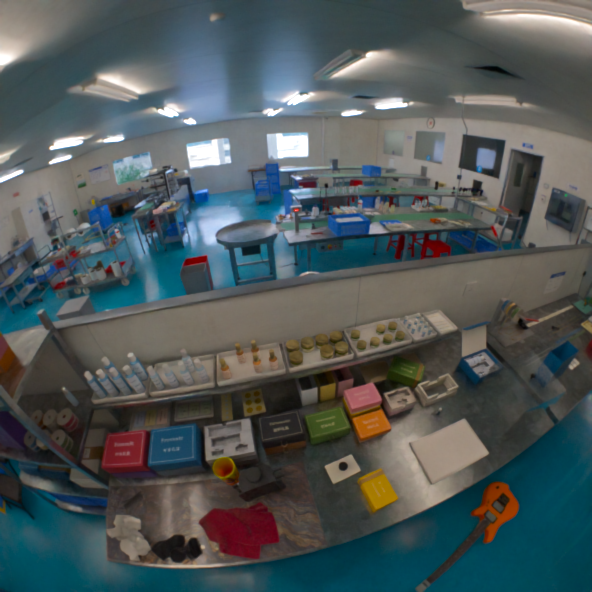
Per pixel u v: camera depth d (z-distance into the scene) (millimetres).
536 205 4245
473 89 2460
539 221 4278
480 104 3274
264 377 980
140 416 1056
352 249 4443
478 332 1292
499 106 3006
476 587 780
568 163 3184
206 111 5043
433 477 837
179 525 690
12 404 438
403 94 3693
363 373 1306
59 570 517
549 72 1023
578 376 1133
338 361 1044
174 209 4331
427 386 1177
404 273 1117
